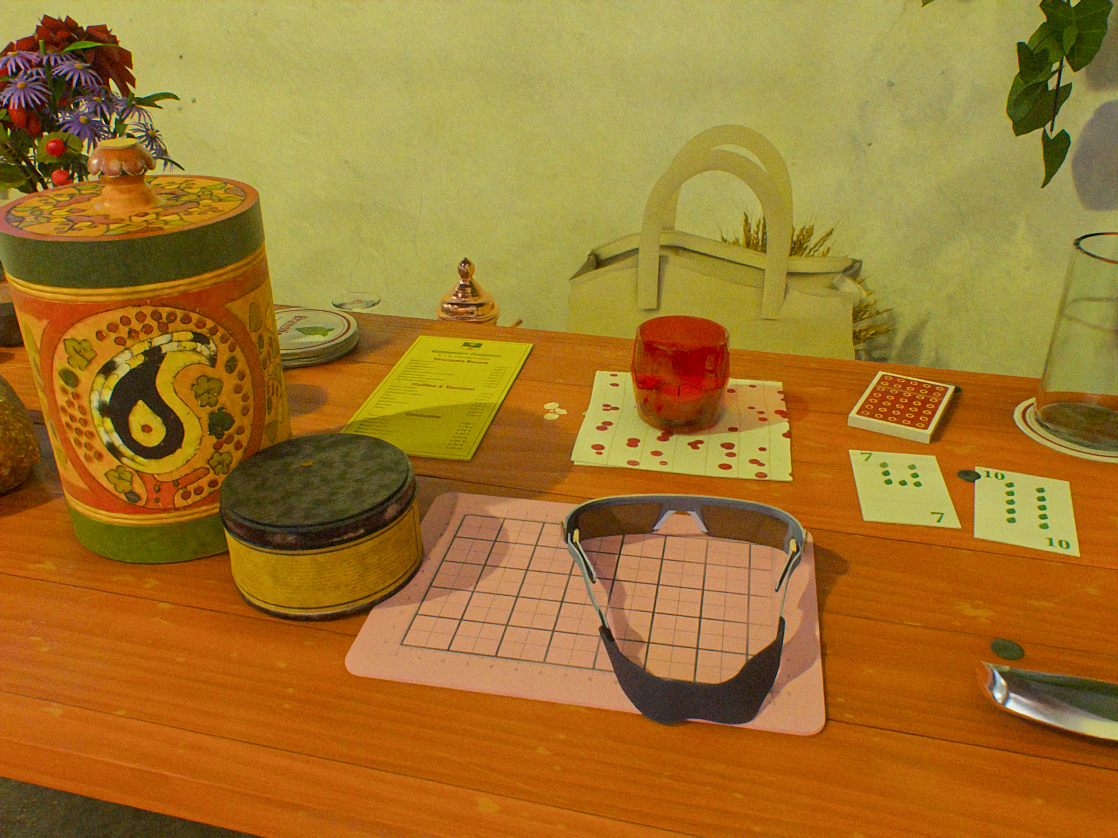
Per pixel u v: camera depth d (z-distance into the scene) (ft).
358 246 6.230
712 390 2.309
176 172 6.328
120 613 1.783
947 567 1.906
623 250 3.903
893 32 4.910
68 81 2.526
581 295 3.671
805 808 1.395
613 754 1.484
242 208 1.793
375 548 1.747
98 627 1.749
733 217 5.524
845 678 1.631
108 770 1.485
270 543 1.693
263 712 1.563
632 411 2.488
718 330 2.396
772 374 2.698
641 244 3.496
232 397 1.849
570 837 1.351
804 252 5.106
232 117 6.059
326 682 1.623
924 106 5.027
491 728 1.532
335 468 1.848
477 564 1.901
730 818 1.379
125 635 1.729
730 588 1.833
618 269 3.593
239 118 6.049
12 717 1.554
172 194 1.882
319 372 2.712
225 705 1.577
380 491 1.769
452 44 5.513
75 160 2.391
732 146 5.354
